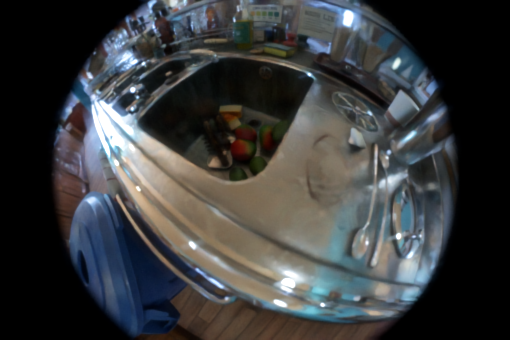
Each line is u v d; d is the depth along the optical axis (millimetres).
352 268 99
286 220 125
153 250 124
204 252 94
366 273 93
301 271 88
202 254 92
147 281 200
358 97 225
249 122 491
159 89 239
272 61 278
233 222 108
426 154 85
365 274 92
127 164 133
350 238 114
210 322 536
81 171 871
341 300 74
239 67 338
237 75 372
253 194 136
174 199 113
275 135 333
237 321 557
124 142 146
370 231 114
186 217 107
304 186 139
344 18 153
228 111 451
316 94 209
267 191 137
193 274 542
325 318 61
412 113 122
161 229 96
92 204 177
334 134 169
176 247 90
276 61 276
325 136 166
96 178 985
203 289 112
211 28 384
